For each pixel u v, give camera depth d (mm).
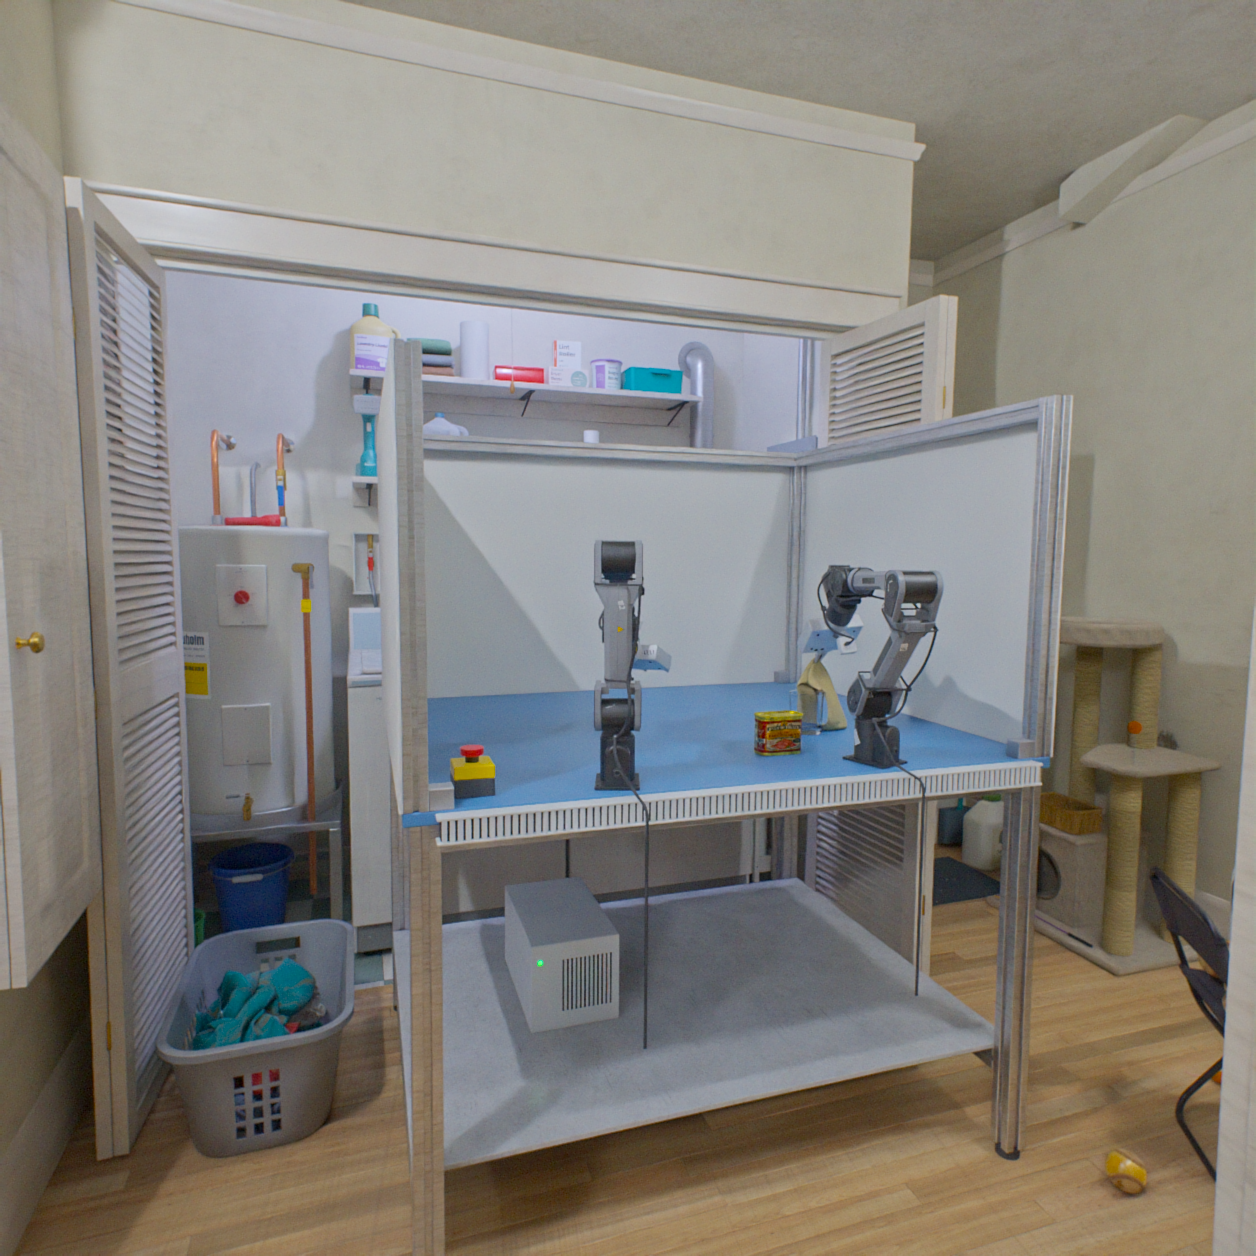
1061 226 3247
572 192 2365
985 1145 1825
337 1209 1635
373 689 2528
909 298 3929
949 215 3421
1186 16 2183
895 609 1453
